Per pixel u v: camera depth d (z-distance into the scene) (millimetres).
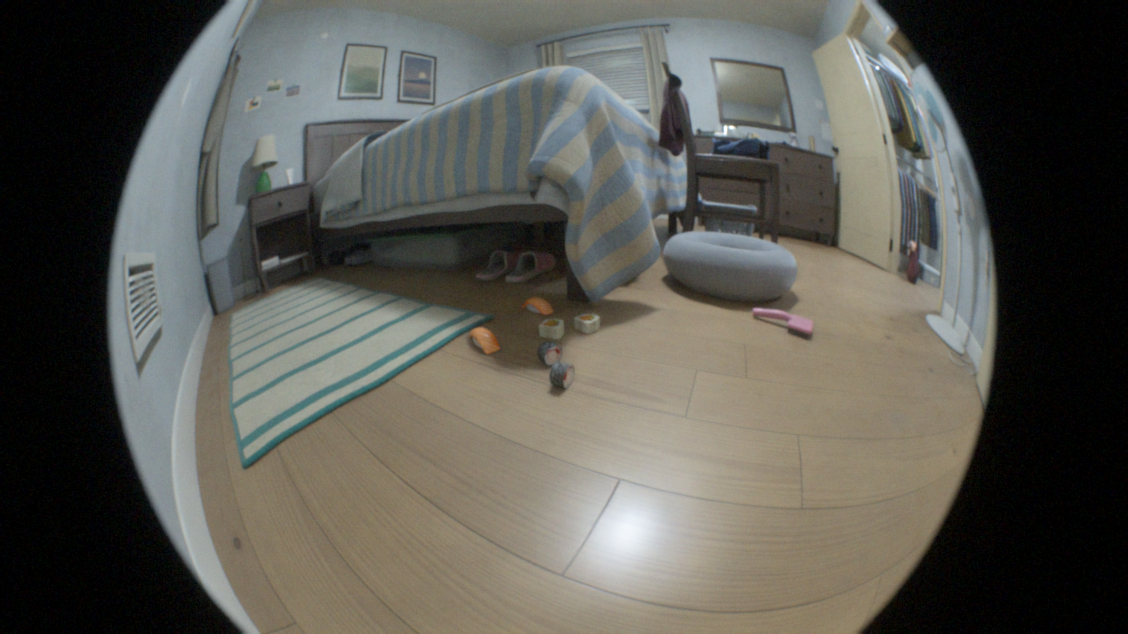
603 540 220
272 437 289
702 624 111
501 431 372
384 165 1000
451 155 811
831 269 1098
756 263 664
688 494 254
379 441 340
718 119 2344
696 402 394
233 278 1189
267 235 1393
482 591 169
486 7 1936
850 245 1630
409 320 727
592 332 628
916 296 663
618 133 752
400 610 131
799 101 1746
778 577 123
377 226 1166
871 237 1289
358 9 1220
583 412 401
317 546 165
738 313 672
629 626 130
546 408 414
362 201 1133
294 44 907
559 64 2767
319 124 1496
